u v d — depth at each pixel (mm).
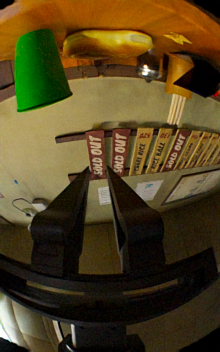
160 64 203
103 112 412
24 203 827
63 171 617
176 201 1167
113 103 389
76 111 394
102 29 83
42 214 59
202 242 1034
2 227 1209
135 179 753
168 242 1133
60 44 132
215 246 934
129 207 70
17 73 79
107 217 1201
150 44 98
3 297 487
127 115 430
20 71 77
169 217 1343
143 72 231
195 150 577
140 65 222
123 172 645
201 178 883
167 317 454
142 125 470
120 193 81
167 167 652
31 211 897
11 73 221
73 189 86
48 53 76
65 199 77
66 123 424
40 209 825
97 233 1270
